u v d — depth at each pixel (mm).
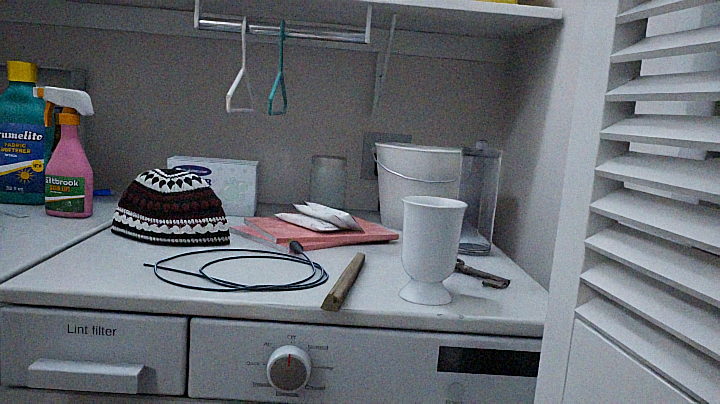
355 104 1439
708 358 376
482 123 1457
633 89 445
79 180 1039
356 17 1271
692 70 525
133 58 1403
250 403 711
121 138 1431
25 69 1102
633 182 433
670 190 392
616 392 437
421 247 720
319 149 1453
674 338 408
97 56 1399
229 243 953
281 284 765
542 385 550
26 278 706
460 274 886
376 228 1087
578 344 493
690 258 394
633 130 441
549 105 1153
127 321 684
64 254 821
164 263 817
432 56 1411
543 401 546
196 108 1426
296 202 1471
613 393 440
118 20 1371
